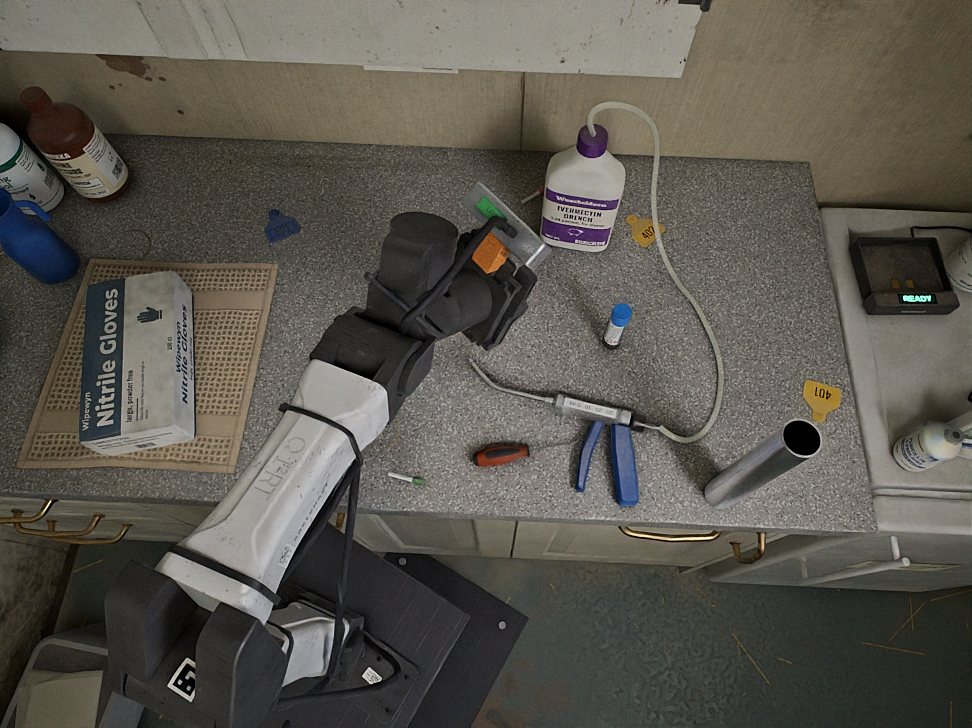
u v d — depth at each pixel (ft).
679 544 4.102
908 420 3.143
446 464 2.835
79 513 4.126
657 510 2.761
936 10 2.697
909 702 5.141
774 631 5.344
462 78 3.133
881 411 3.161
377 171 3.483
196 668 1.222
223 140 3.561
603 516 2.749
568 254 3.280
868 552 3.561
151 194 3.410
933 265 3.448
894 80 3.029
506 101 3.252
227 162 3.500
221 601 1.232
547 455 2.855
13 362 3.015
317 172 3.477
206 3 1.730
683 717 5.086
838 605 5.430
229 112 3.407
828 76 3.025
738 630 5.345
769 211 3.397
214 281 3.188
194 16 1.768
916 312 3.320
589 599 5.433
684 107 3.236
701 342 3.085
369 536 4.367
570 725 5.057
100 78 3.235
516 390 2.919
